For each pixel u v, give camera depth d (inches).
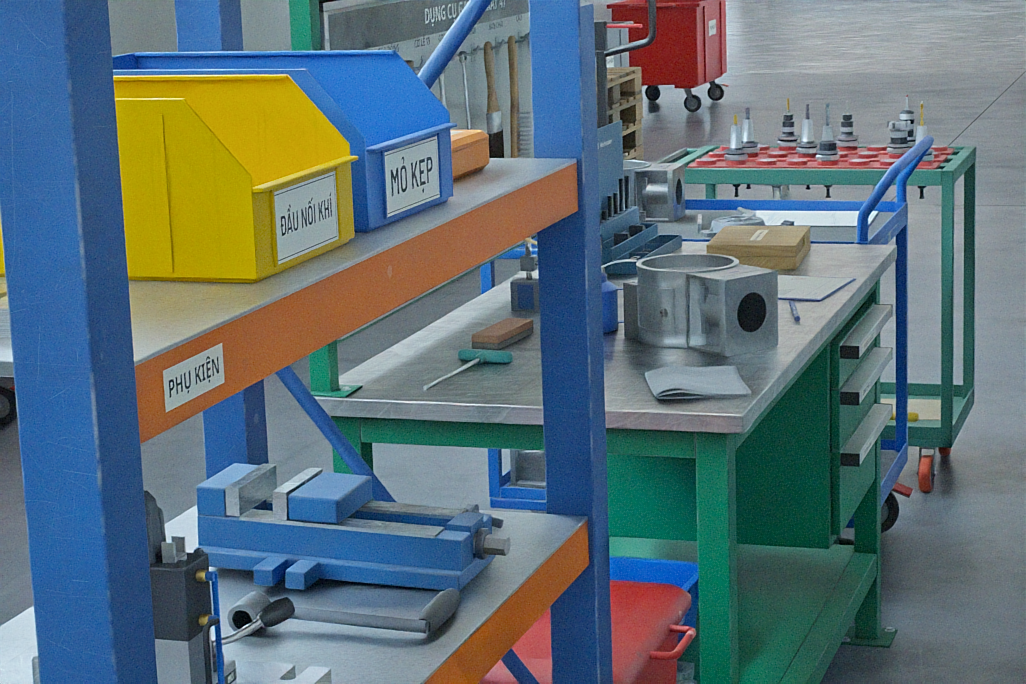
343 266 73.73
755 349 145.05
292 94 77.88
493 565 95.53
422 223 81.99
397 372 142.69
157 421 61.37
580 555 101.38
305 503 93.89
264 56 89.08
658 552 188.24
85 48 56.33
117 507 58.67
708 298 145.46
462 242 84.83
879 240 196.98
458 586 91.98
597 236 101.33
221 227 70.73
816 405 165.91
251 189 70.15
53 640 59.24
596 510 102.53
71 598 58.79
